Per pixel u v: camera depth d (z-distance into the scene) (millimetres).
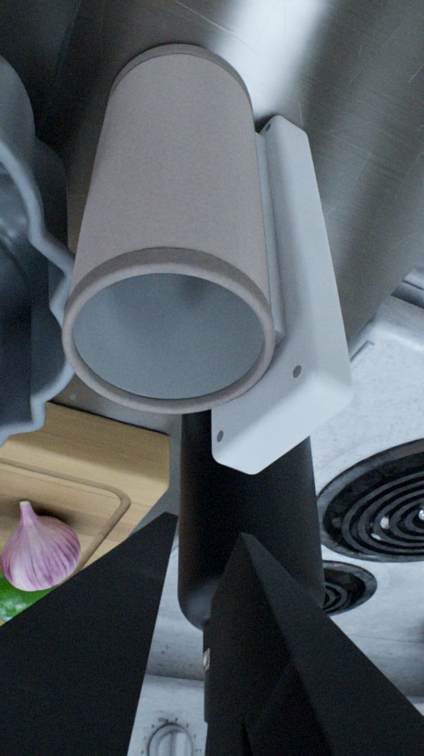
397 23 250
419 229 335
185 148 209
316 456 508
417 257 350
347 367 203
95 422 458
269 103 281
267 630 53
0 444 317
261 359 206
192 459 324
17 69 267
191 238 183
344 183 314
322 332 205
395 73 268
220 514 294
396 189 316
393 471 585
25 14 248
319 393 194
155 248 179
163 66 246
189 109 225
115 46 261
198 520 300
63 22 252
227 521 290
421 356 415
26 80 271
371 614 810
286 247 231
